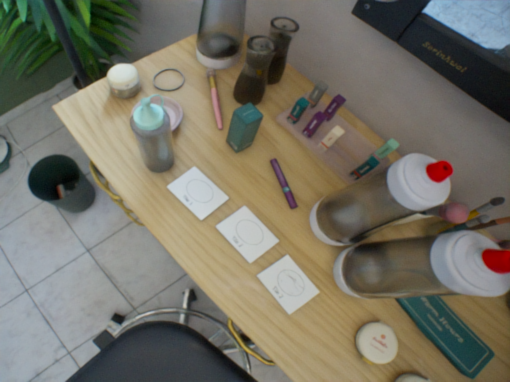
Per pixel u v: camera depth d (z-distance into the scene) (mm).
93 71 1325
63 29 674
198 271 480
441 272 266
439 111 467
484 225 434
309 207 538
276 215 529
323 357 417
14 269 1149
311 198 546
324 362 413
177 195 533
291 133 610
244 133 509
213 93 630
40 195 1112
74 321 1070
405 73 478
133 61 1580
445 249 267
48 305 1092
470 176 488
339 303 458
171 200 536
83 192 1158
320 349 423
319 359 415
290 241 508
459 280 251
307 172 570
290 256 496
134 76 592
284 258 487
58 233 1237
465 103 422
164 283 1165
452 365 415
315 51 614
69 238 1230
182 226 515
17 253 1182
